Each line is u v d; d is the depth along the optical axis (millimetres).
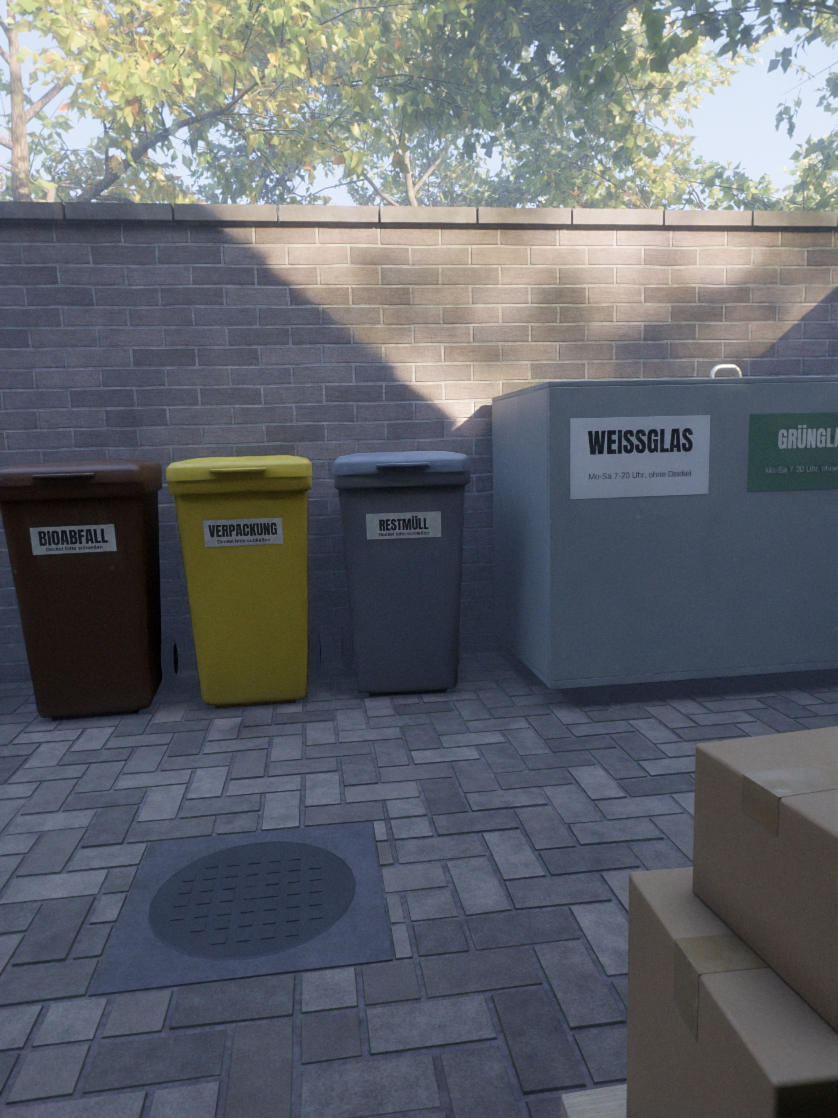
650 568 2552
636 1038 816
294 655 2685
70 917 1506
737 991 637
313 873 1634
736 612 2617
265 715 2628
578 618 2541
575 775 2083
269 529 2579
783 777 673
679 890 782
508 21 10498
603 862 1649
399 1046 1160
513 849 1713
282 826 1848
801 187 14300
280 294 3054
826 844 586
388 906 1516
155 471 2743
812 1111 551
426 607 2712
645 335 3280
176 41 8947
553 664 2551
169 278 2990
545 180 15517
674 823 1809
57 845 1790
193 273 2999
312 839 1783
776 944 651
